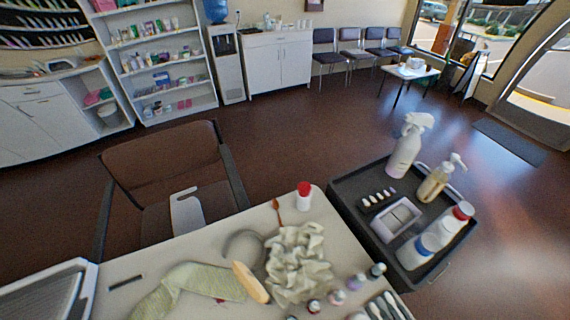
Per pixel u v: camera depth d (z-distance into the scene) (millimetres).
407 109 2448
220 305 373
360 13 2804
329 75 3261
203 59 2278
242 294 384
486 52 2107
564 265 991
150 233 781
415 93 2829
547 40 1749
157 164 785
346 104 2508
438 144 1921
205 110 2420
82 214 1281
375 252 449
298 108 2425
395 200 554
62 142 1661
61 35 1423
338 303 351
